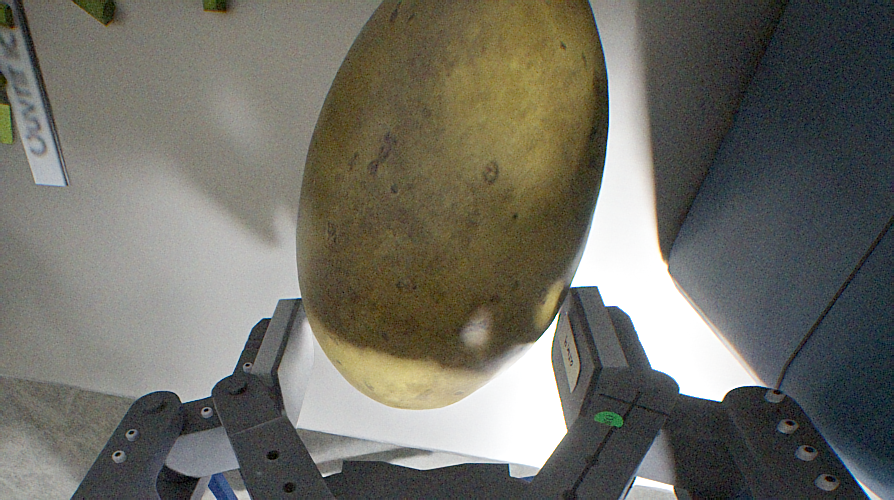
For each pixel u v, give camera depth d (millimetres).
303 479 88
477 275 101
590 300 123
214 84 145
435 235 96
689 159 137
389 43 92
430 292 103
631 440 84
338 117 101
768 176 109
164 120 153
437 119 89
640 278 158
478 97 87
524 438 204
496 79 86
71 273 192
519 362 183
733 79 125
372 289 106
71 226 180
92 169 166
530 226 98
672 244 150
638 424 93
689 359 171
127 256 183
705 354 169
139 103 151
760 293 105
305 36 134
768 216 107
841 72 93
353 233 103
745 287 111
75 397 1384
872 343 79
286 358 127
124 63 145
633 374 102
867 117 86
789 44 109
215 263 179
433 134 90
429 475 94
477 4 85
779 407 90
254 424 107
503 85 86
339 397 207
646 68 127
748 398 93
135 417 113
